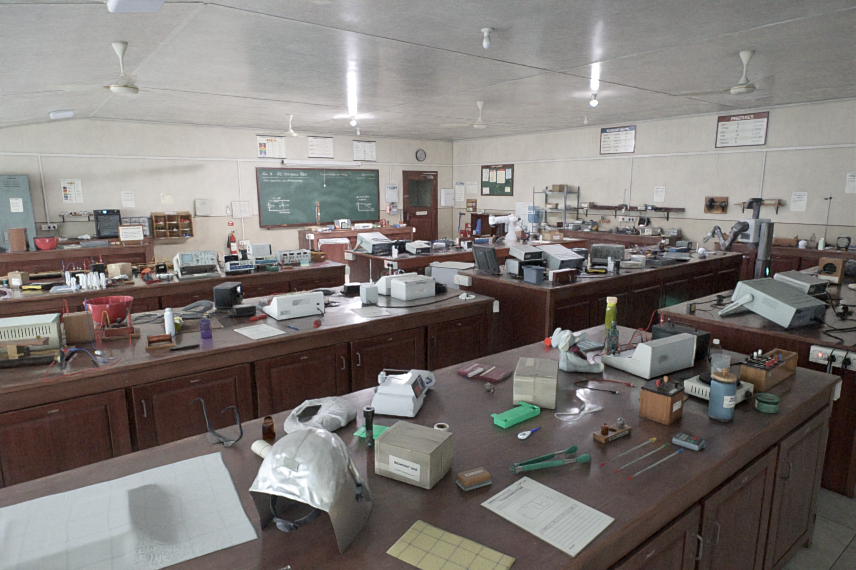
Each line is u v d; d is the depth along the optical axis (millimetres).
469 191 14031
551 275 4846
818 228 7964
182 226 10460
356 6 3629
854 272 5099
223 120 9819
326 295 4335
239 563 1253
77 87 4303
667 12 3780
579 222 11090
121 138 9613
